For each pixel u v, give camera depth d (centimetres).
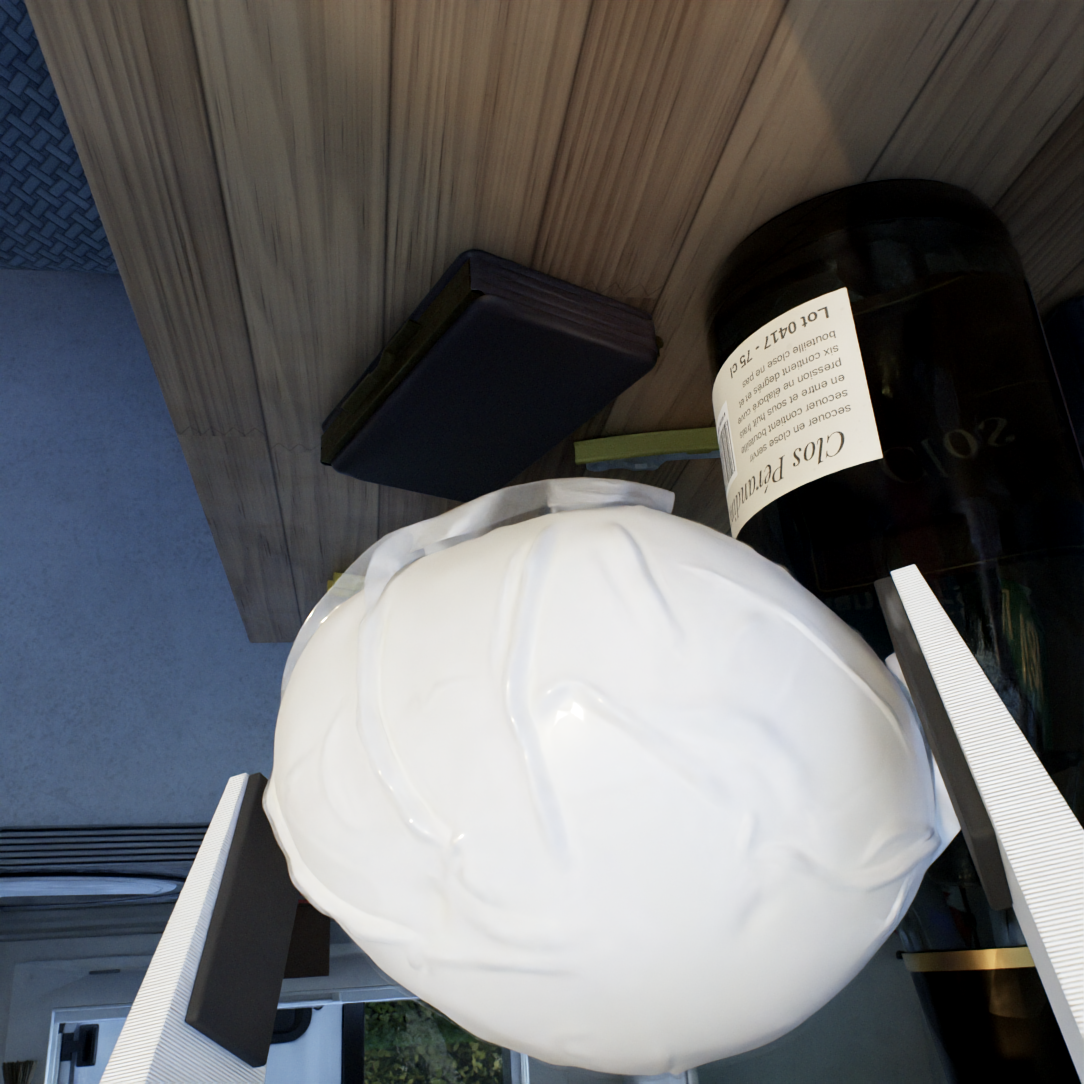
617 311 31.5
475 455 36.7
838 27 22.8
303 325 32.0
